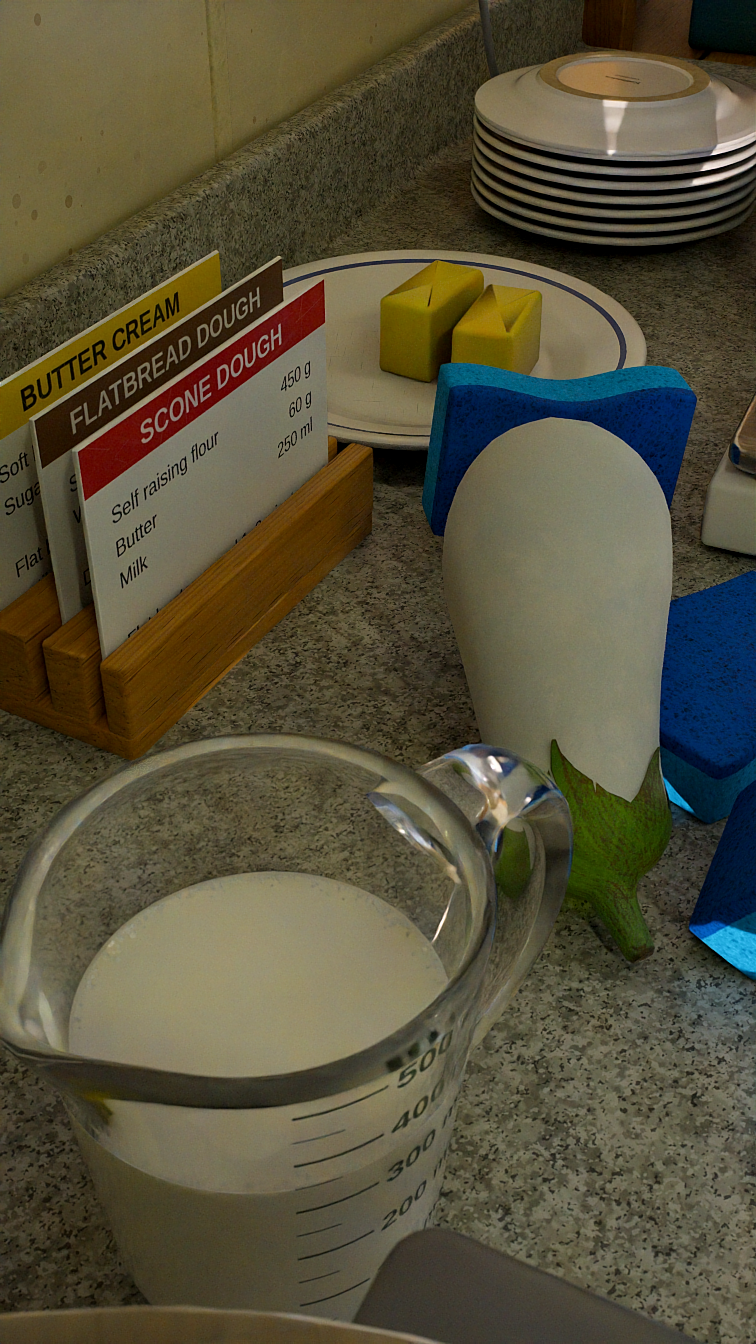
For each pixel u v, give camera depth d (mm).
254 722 520
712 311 792
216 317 531
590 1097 397
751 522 584
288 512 556
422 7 954
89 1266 358
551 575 442
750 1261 360
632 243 823
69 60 636
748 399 713
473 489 465
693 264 842
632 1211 370
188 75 725
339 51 864
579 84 842
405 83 902
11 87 606
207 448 507
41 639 502
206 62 737
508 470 457
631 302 801
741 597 535
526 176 843
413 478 653
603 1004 422
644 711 439
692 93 822
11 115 611
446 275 717
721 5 1223
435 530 588
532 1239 364
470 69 992
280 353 531
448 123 981
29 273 650
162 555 502
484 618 451
